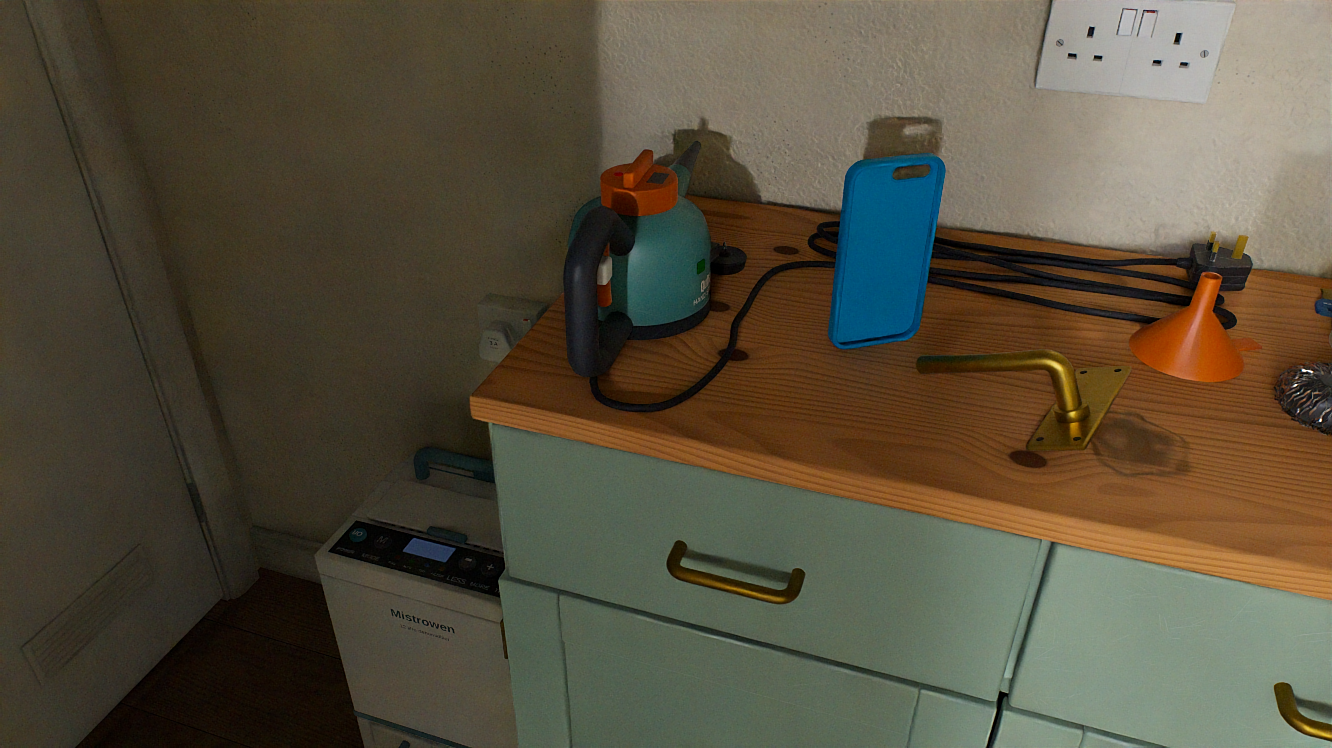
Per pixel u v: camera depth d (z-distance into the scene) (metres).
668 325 0.831
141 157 1.385
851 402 0.756
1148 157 0.948
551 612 0.878
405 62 1.168
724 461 0.713
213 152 1.341
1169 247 0.985
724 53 1.034
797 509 0.721
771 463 0.699
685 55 1.049
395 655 1.166
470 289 1.315
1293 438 0.715
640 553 0.800
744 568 0.770
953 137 1.000
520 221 1.231
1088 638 0.693
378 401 1.488
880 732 0.826
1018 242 0.998
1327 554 0.612
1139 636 0.678
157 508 1.533
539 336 0.842
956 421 0.734
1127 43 0.873
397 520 1.155
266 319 1.477
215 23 1.230
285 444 1.616
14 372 1.255
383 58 1.175
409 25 1.141
